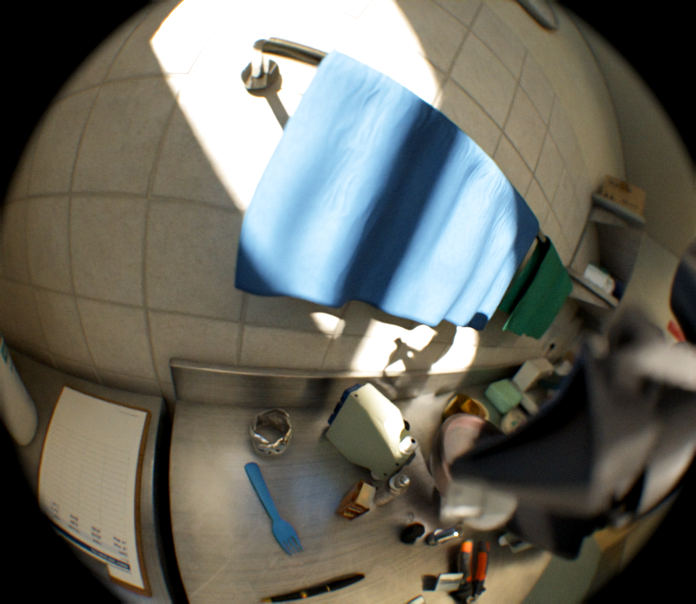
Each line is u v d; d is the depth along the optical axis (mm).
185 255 225
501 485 56
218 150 177
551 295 472
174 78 96
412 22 123
